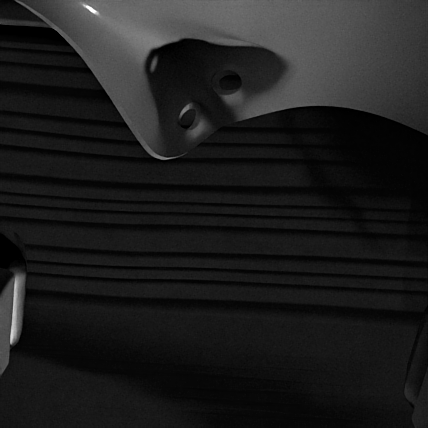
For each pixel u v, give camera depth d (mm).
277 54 255
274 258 286
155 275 287
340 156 279
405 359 292
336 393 294
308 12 243
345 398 294
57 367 293
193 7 239
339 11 242
